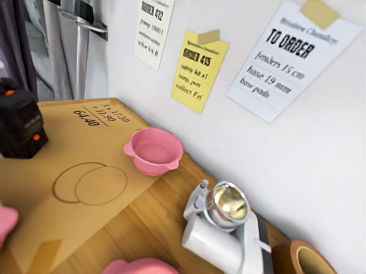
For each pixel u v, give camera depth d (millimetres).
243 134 271
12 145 189
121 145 307
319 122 199
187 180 302
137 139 295
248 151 279
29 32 500
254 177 293
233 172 319
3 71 438
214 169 350
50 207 178
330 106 186
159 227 209
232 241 183
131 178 254
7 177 185
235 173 317
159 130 324
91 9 358
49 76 696
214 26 230
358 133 181
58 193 193
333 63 171
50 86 751
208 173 346
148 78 364
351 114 178
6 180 182
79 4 339
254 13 195
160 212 227
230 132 286
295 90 200
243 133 270
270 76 211
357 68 162
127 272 133
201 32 246
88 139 285
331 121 191
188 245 171
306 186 241
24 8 554
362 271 240
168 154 325
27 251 144
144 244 186
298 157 231
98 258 160
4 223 119
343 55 164
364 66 158
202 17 236
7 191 174
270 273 164
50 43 393
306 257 239
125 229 191
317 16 163
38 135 220
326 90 183
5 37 388
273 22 187
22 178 191
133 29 331
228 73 245
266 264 170
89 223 181
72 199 194
